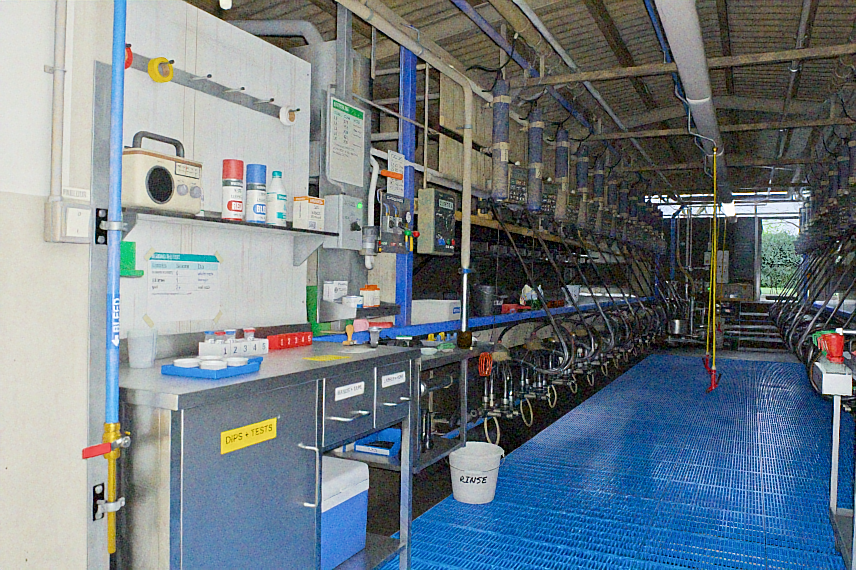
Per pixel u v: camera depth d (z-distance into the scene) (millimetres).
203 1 4321
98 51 1392
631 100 7915
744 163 7349
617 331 5543
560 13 5332
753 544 2916
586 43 5981
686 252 12503
